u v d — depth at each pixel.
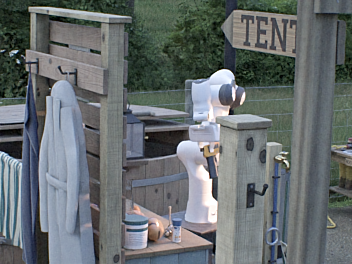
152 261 4.004
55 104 3.877
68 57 4.264
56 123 3.884
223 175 2.702
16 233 4.876
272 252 6.369
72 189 3.807
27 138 4.388
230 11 6.457
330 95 2.291
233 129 2.639
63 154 3.878
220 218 2.732
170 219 4.313
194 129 4.299
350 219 8.010
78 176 3.802
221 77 4.482
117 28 3.703
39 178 4.131
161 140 6.846
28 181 4.407
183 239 4.171
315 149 2.296
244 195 2.665
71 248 3.933
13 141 6.239
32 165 4.361
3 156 5.034
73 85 4.232
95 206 4.313
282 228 6.782
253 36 2.605
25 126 4.378
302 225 2.325
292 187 2.354
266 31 2.547
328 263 6.797
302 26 2.273
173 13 34.067
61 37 4.326
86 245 3.922
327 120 2.299
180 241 4.136
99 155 4.018
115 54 3.717
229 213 2.685
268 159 6.270
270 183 6.297
